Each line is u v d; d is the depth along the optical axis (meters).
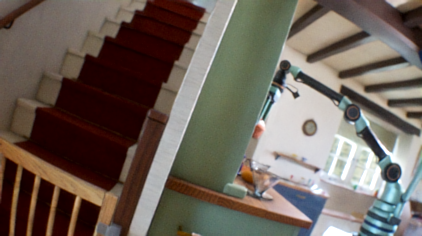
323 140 3.145
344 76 3.014
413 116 3.114
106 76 1.732
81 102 1.514
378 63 2.347
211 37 0.702
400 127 3.314
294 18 2.348
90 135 1.297
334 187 3.590
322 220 3.103
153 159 0.690
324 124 3.146
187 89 0.696
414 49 1.447
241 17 0.800
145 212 0.686
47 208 1.058
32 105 1.274
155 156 0.689
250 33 0.802
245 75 0.801
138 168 0.681
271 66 0.808
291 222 0.776
